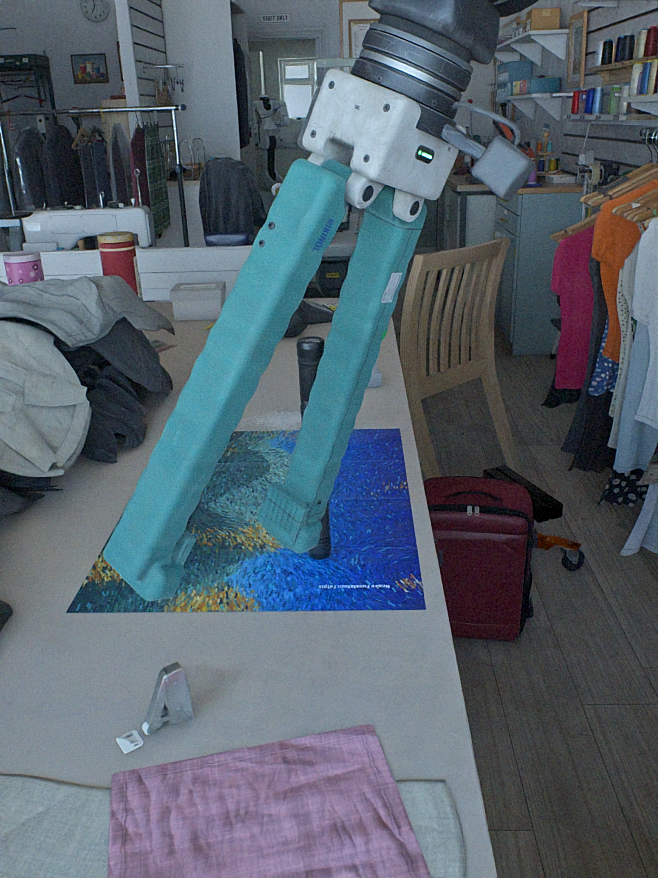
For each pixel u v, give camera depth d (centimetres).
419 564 82.4
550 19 438.0
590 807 151.5
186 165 569.6
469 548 188.6
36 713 63.3
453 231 498.6
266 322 42.6
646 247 191.1
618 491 238.6
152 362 124.5
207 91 571.5
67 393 104.7
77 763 58.2
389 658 68.5
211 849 50.8
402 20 40.1
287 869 49.3
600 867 139.4
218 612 75.6
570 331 285.5
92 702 64.3
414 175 43.5
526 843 144.5
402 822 52.3
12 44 792.5
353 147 41.6
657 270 192.9
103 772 57.4
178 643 71.3
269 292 42.1
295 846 50.8
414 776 56.2
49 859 50.5
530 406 356.5
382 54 40.7
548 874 138.4
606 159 370.8
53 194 457.6
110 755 58.9
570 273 276.9
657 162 239.6
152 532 45.7
